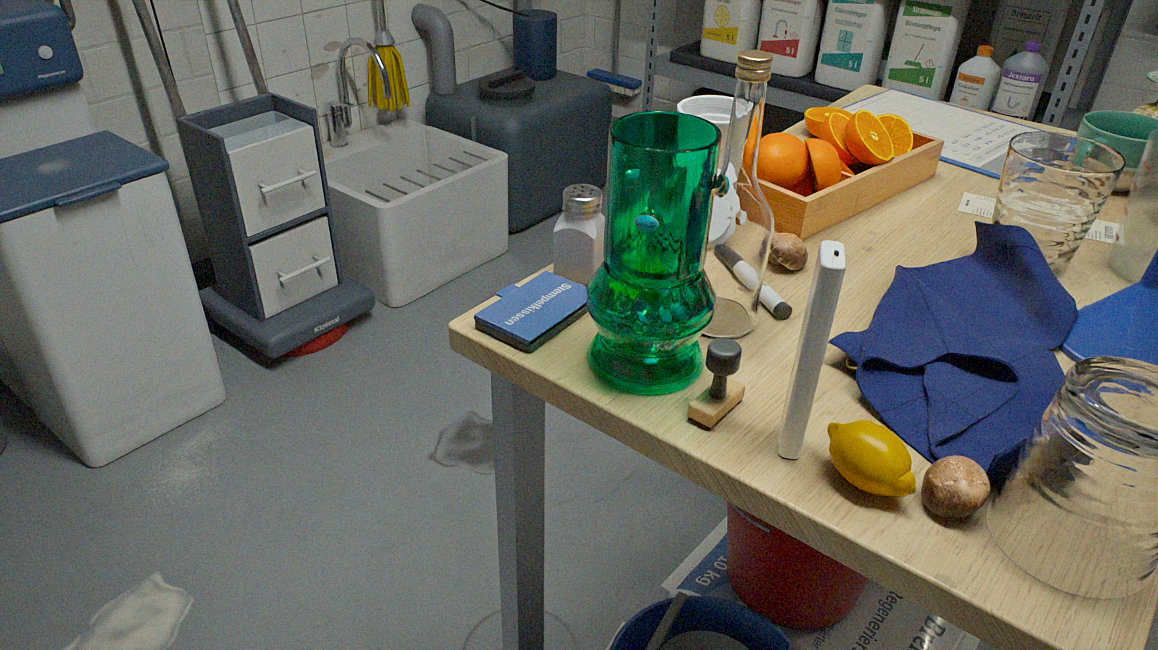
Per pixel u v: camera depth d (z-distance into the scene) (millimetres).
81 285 1654
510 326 784
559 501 1786
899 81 2304
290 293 2170
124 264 1706
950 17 2159
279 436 1940
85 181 1600
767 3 2451
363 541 1686
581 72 3424
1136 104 2268
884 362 744
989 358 727
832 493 633
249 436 1938
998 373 742
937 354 740
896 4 2382
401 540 1690
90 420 1778
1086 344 774
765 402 722
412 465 1869
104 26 1970
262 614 1540
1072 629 537
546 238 2763
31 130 1752
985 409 701
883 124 1116
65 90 1775
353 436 1945
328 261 2173
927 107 1343
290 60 2380
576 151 2826
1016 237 865
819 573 1222
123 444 1861
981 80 2127
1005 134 1250
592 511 1764
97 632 1502
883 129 1047
